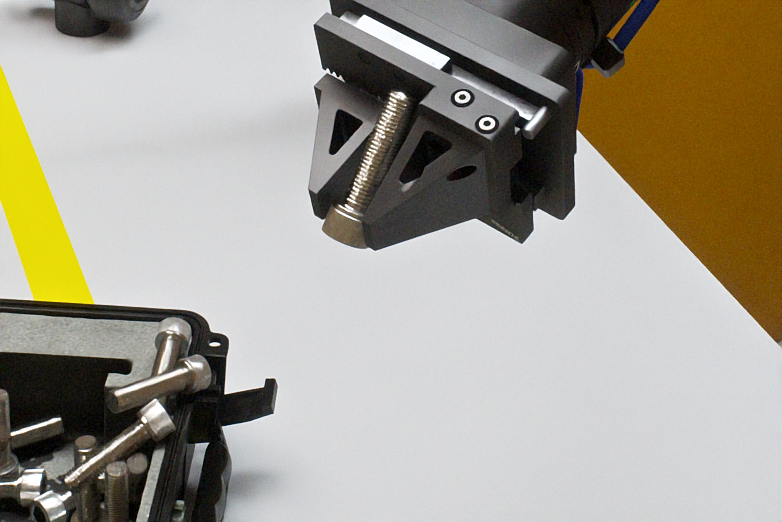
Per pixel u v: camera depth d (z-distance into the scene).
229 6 1.344
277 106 1.202
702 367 0.967
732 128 2.181
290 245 1.042
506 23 0.557
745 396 0.946
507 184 0.543
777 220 2.304
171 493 0.739
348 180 0.557
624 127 2.168
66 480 0.751
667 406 0.932
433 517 0.837
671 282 1.042
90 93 1.195
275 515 0.829
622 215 1.108
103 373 0.829
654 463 0.888
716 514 0.858
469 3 0.565
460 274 1.029
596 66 0.607
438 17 0.561
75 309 0.853
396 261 1.036
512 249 1.060
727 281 2.326
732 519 0.856
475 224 1.082
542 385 0.938
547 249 1.063
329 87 0.571
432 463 0.872
